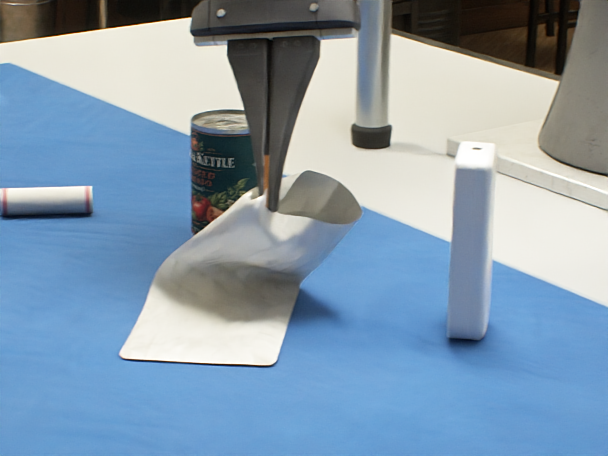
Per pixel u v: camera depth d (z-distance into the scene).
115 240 1.472
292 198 1.316
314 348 1.253
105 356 1.233
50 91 1.955
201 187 1.449
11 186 1.614
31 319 1.298
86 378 1.196
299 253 1.287
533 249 1.467
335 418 1.140
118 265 1.413
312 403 1.162
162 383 1.190
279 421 1.134
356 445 1.102
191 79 2.020
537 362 1.233
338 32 1.270
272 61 1.277
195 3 4.478
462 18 5.940
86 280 1.379
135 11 4.872
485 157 1.224
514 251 1.462
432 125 1.841
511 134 1.745
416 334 1.280
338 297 1.351
